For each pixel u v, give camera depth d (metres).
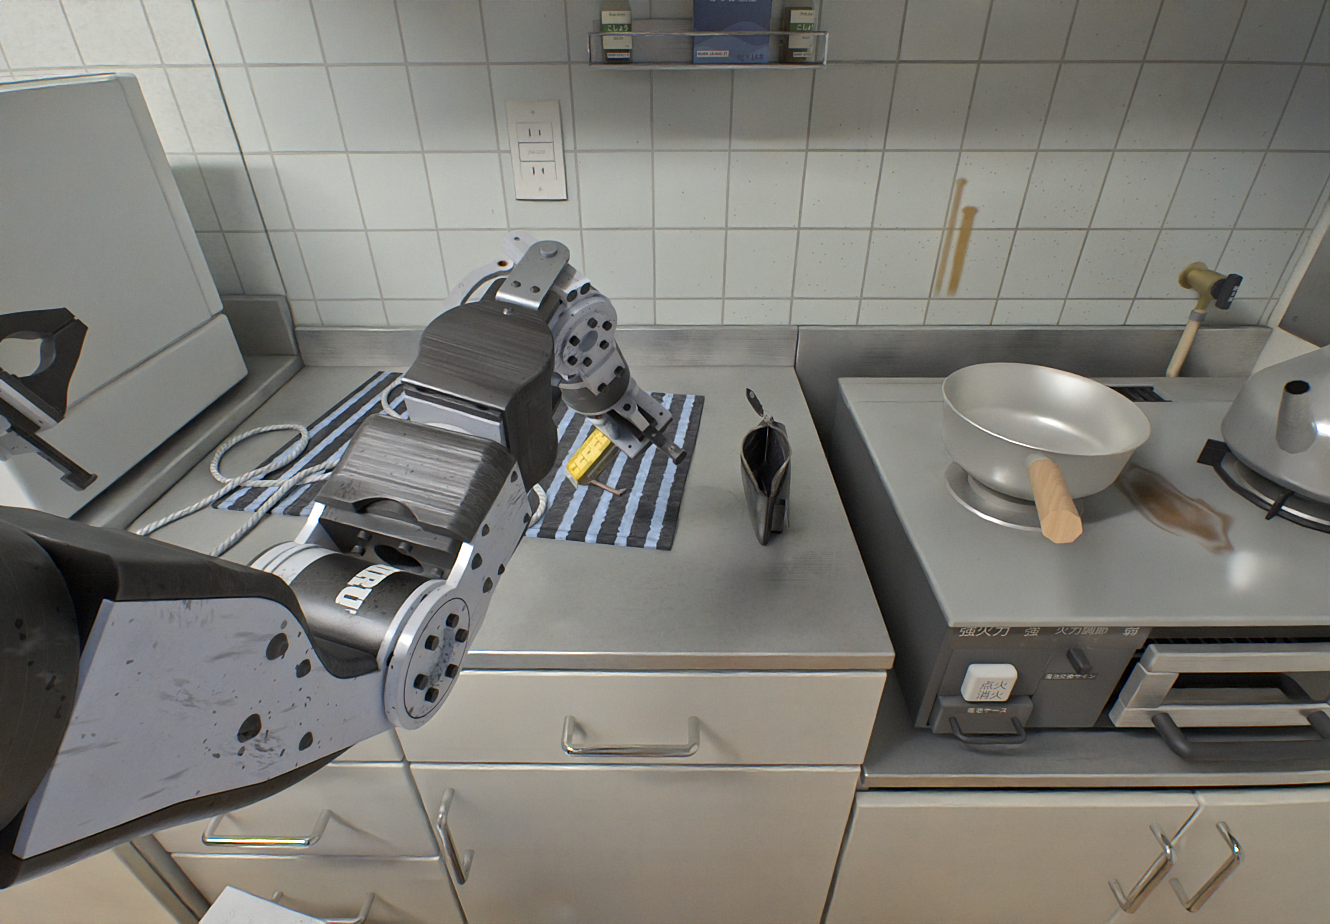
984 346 0.960
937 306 0.945
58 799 0.126
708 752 0.598
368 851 0.701
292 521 0.671
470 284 0.372
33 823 0.122
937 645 0.582
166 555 0.148
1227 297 0.855
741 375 0.954
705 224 0.887
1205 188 0.856
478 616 0.294
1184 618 0.547
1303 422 0.597
